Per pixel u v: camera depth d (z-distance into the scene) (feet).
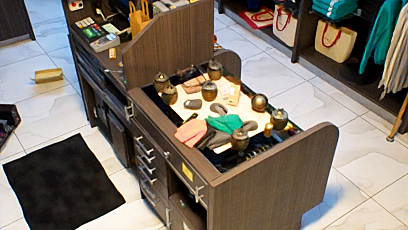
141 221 10.031
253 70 14.404
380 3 12.088
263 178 7.464
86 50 9.803
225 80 8.731
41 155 11.559
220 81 8.707
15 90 13.600
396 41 10.788
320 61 14.072
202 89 8.138
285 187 8.118
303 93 13.494
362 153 11.620
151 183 8.857
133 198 10.510
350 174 11.082
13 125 12.436
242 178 7.065
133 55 8.138
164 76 8.322
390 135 11.891
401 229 9.933
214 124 7.415
